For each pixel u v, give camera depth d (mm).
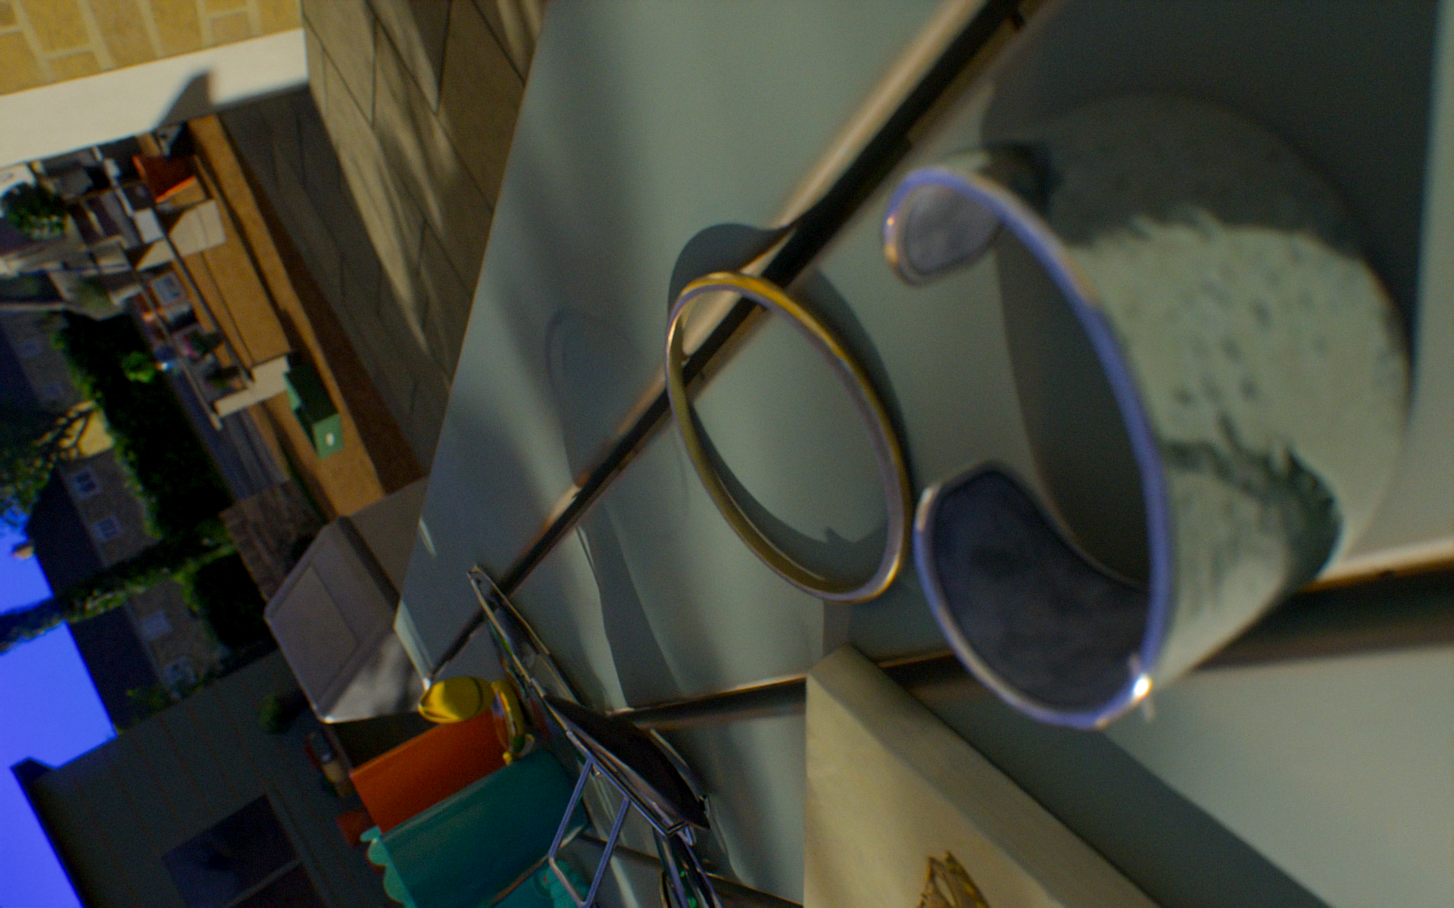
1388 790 108
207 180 5741
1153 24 91
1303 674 110
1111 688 100
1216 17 86
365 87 2521
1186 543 76
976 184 81
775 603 218
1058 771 158
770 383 177
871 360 149
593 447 269
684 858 405
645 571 281
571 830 543
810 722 201
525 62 1716
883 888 209
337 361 4839
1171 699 129
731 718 279
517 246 248
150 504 20463
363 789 638
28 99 2433
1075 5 96
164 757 4100
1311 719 112
